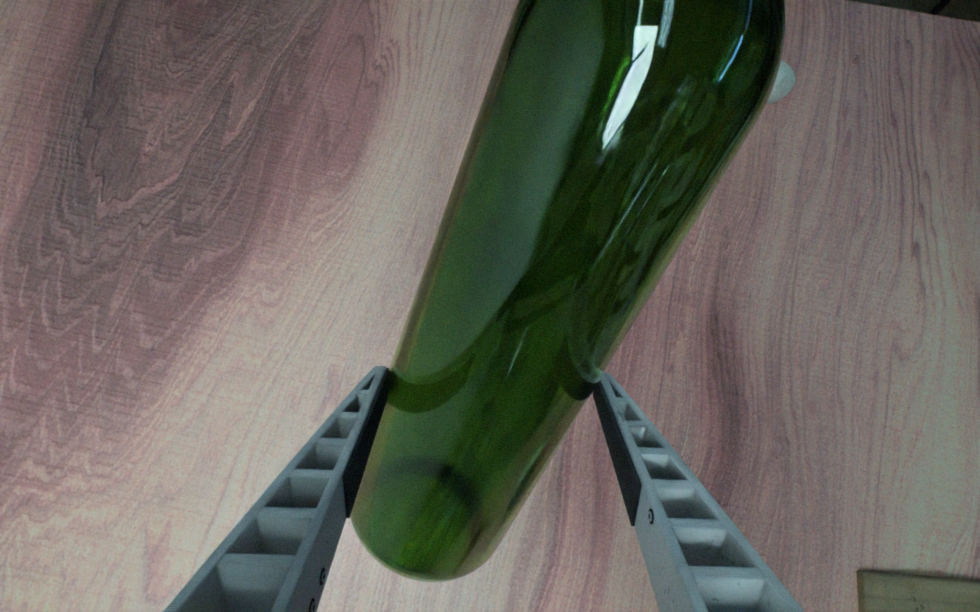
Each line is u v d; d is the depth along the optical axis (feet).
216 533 1.442
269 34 1.800
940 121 1.992
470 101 1.817
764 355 1.712
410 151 1.753
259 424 1.515
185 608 0.329
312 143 1.726
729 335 1.716
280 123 1.731
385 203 1.704
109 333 1.532
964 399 1.746
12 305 1.523
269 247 1.634
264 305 1.593
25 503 1.413
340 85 1.783
